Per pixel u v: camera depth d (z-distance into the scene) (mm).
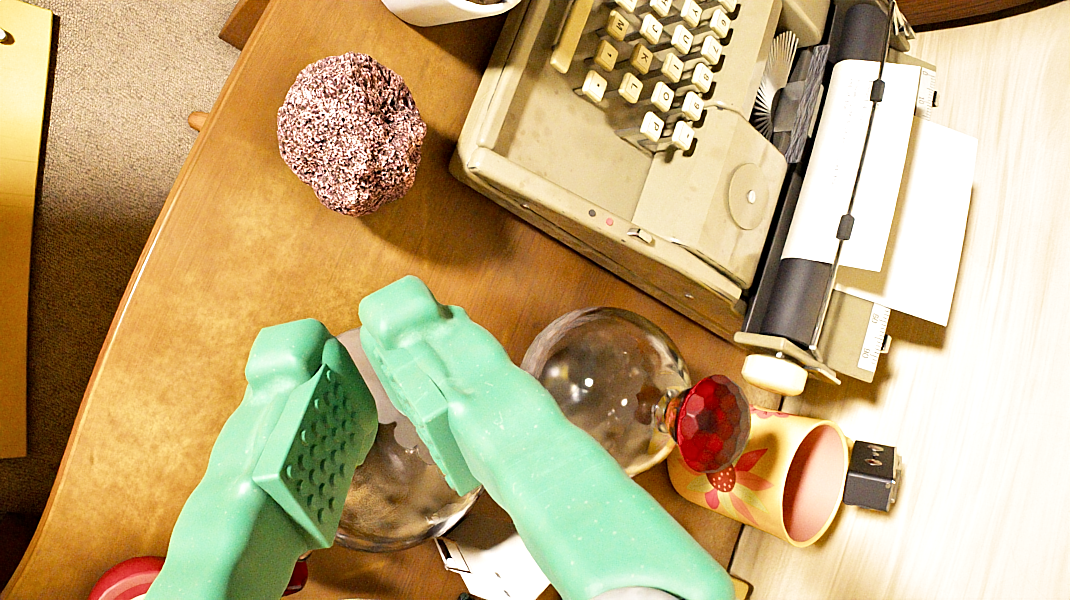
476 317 373
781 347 384
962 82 567
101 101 831
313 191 310
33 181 778
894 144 395
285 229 304
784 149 432
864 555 486
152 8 855
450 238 358
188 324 282
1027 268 468
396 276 340
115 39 830
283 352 128
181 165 910
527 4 342
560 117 358
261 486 111
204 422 290
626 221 349
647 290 433
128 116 857
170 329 278
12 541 731
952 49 586
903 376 520
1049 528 396
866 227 389
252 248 296
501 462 101
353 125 269
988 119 535
